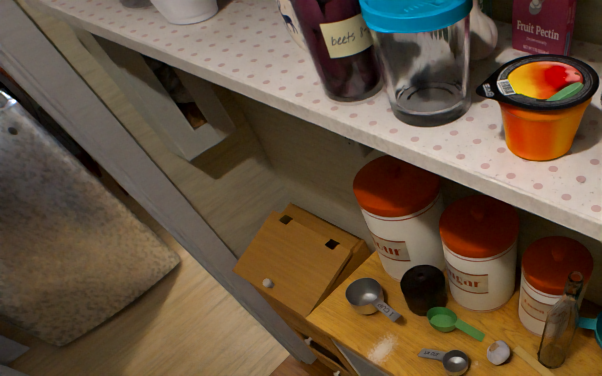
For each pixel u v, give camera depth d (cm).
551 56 35.0
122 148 89.8
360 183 73.5
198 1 53.1
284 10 42.9
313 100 43.4
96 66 81.5
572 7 41.3
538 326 77.6
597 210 32.8
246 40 51.6
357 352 81.3
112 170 94.4
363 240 119.5
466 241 68.3
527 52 46.7
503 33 49.5
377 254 94.3
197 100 91.6
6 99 142.2
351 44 37.4
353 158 95.3
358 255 120.3
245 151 114.7
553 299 68.6
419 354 79.5
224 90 102.9
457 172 37.0
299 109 43.8
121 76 80.0
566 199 33.6
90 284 184.2
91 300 187.9
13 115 142.2
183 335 195.4
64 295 178.6
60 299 178.3
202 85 91.0
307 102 43.2
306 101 43.3
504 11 50.6
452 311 81.2
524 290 72.1
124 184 97.7
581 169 35.5
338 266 115.4
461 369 77.6
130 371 186.2
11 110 141.4
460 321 80.3
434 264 86.0
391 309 79.6
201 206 111.7
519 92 32.3
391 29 32.1
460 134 39.0
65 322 184.9
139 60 80.1
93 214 173.6
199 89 90.9
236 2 57.7
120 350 192.5
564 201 33.5
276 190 128.8
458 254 69.6
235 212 120.8
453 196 84.7
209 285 211.3
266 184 124.9
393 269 86.1
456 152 37.6
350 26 36.3
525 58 35.0
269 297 132.0
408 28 31.8
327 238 120.6
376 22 32.3
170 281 214.0
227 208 118.2
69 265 174.4
